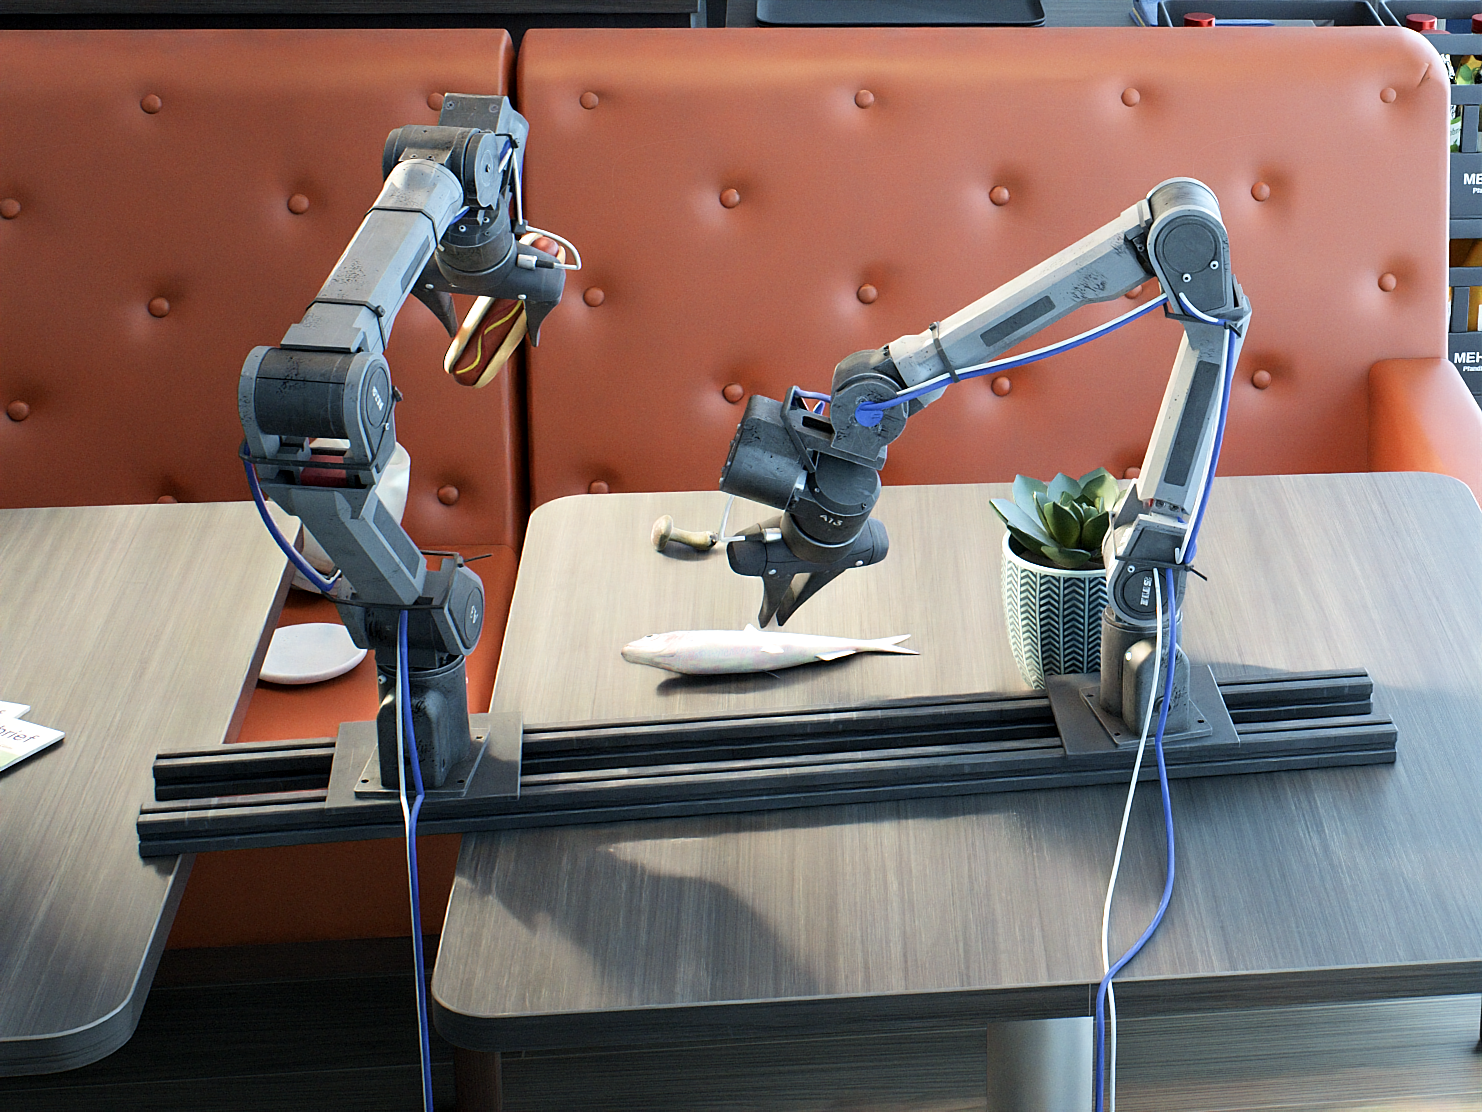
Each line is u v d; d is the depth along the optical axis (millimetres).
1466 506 2957
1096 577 2477
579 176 3482
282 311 3431
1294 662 2618
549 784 2304
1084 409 3614
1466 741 2494
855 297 3560
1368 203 3658
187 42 3426
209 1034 3313
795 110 3519
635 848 2273
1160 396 3629
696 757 2400
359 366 2027
